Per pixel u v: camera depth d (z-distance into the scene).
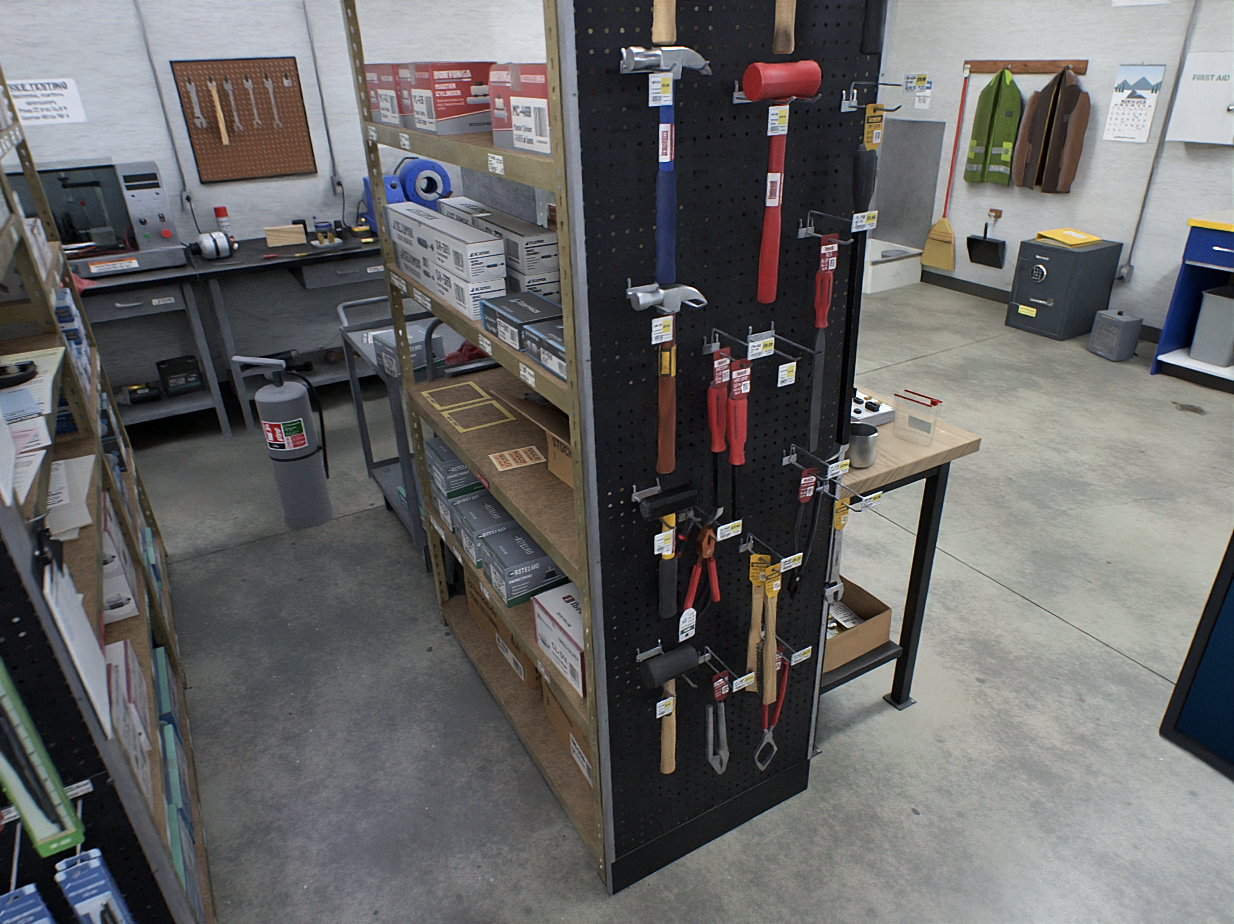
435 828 2.150
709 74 1.154
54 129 4.049
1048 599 2.930
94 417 2.384
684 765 1.906
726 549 1.688
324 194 4.777
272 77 4.400
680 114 1.251
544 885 1.994
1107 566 3.098
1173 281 5.067
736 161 1.334
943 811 2.146
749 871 2.010
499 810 2.195
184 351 4.730
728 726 1.933
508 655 2.566
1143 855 2.014
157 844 1.446
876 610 2.399
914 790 2.209
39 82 3.949
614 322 1.338
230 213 4.574
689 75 1.234
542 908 1.941
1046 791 2.192
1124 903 1.905
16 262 2.033
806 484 1.633
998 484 3.686
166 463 4.155
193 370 4.433
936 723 2.421
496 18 4.871
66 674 1.213
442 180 4.719
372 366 2.912
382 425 4.492
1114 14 4.973
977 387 4.700
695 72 1.237
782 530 1.753
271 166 4.562
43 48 3.911
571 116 1.163
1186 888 1.933
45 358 1.933
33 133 4.014
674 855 2.028
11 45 3.850
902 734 2.387
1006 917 1.884
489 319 1.722
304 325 5.007
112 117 4.144
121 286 3.828
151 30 4.087
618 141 1.218
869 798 2.190
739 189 1.358
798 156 1.392
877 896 1.940
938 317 5.882
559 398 1.471
